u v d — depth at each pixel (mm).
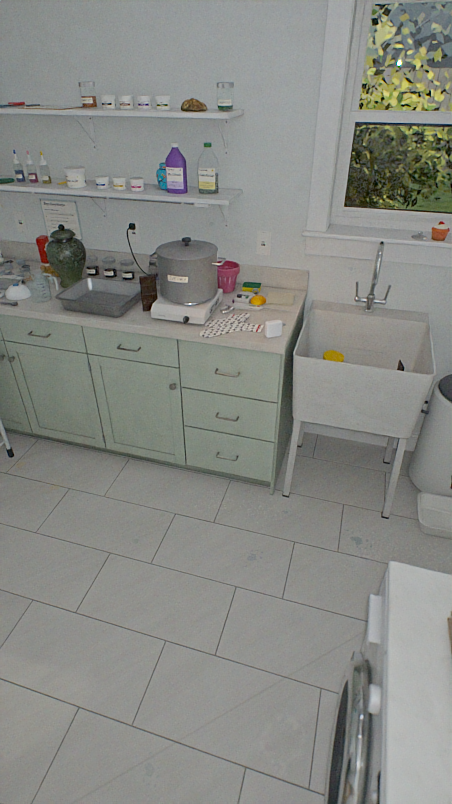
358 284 2220
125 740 1557
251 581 2039
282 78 1906
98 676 1721
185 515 2340
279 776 1477
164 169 2130
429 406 2260
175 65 1989
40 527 2280
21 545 2194
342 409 2009
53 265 2288
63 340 2237
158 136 2169
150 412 2347
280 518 2322
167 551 2167
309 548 2177
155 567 2096
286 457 2685
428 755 813
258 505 2391
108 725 1593
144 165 2261
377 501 2411
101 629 1865
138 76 2053
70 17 2001
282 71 1893
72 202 2478
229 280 2279
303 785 1459
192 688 1688
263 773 1485
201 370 2101
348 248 2188
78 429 2578
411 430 1984
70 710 1630
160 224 2406
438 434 2208
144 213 2397
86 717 1613
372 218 2228
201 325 2036
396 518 2320
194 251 1950
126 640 1829
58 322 2184
